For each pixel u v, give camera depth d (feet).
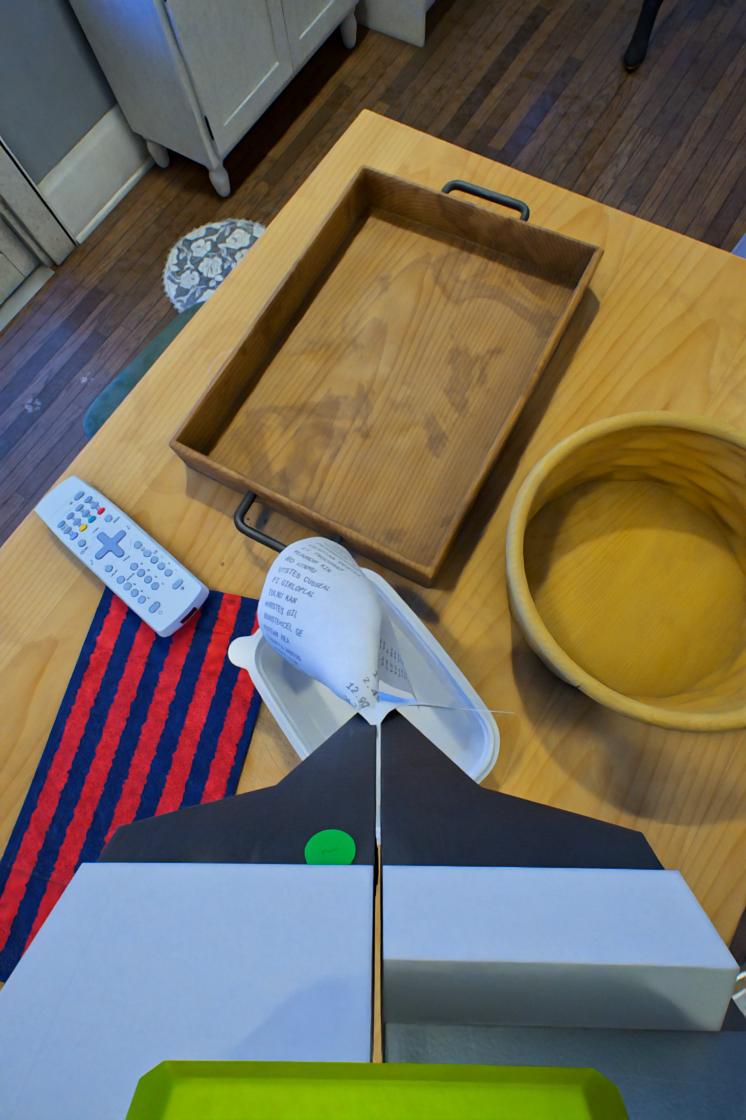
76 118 5.247
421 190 1.701
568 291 1.698
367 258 1.788
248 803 0.259
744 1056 0.177
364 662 0.400
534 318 1.678
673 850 1.264
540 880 0.203
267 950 0.178
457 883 0.202
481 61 6.190
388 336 1.695
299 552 0.534
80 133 5.345
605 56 6.077
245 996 0.165
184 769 1.375
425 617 1.458
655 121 5.765
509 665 1.408
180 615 1.410
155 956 0.176
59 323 5.541
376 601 0.472
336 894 0.197
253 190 5.880
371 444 1.591
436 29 6.385
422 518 1.515
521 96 5.999
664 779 1.307
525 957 0.176
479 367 1.641
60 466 5.063
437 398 1.620
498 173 1.882
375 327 1.708
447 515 1.513
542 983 0.178
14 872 1.334
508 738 1.357
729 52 5.967
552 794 1.314
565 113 5.885
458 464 1.555
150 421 1.691
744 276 1.696
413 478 1.551
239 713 1.406
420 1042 0.180
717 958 0.176
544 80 6.042
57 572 1.567
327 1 5.596
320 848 0.226
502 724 1.368
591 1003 0.181
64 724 1.428
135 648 1.474
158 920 0.188
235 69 5.060
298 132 6.077
